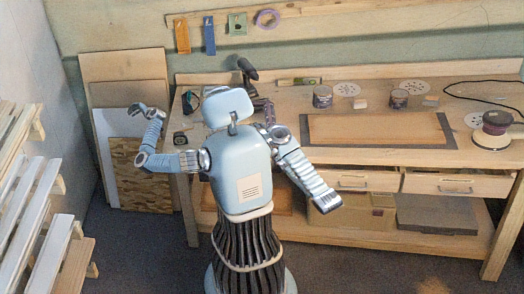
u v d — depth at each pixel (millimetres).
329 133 2329
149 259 3160
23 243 2017
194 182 3284
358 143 2253
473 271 2504
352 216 2617
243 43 2698
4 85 2566
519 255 2494
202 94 2889
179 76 2970
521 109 2128
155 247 3216
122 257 3237
